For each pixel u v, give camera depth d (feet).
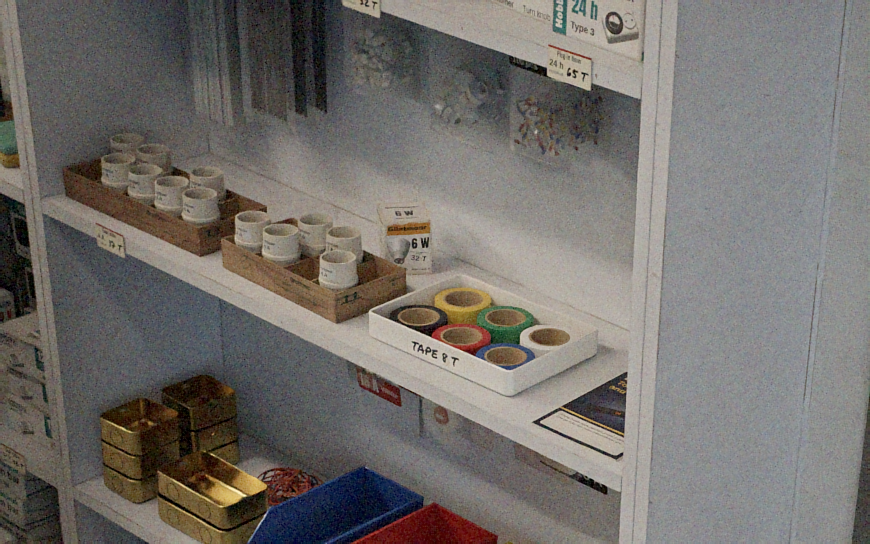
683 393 5.591
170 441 7.794
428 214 6.861
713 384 5.701
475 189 6.864
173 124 7.661
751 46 5.252
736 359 5.753
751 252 5.612
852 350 6.006
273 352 8.036
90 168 7.382
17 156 7.550
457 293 6.624
